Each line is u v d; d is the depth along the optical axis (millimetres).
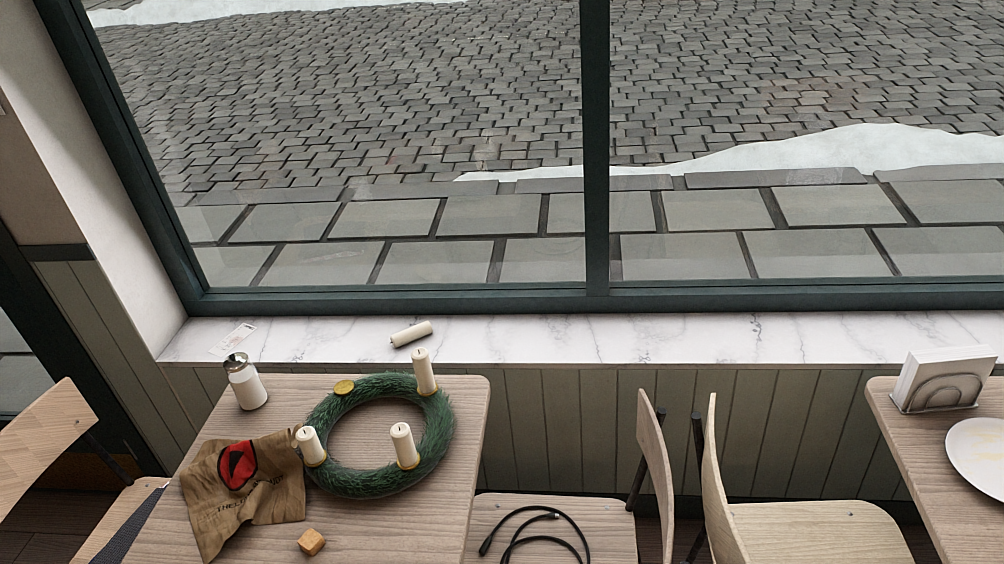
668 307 1683
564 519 1437
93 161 1533
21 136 1355
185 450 1974
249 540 1151
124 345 1713
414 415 1356
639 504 1889
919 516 1791
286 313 1840
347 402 1357
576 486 1876
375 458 1274
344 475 1185
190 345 1781
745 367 1529
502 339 1675
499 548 1395
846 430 1621
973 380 1195
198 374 1752
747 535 1362
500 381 1645
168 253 1751
